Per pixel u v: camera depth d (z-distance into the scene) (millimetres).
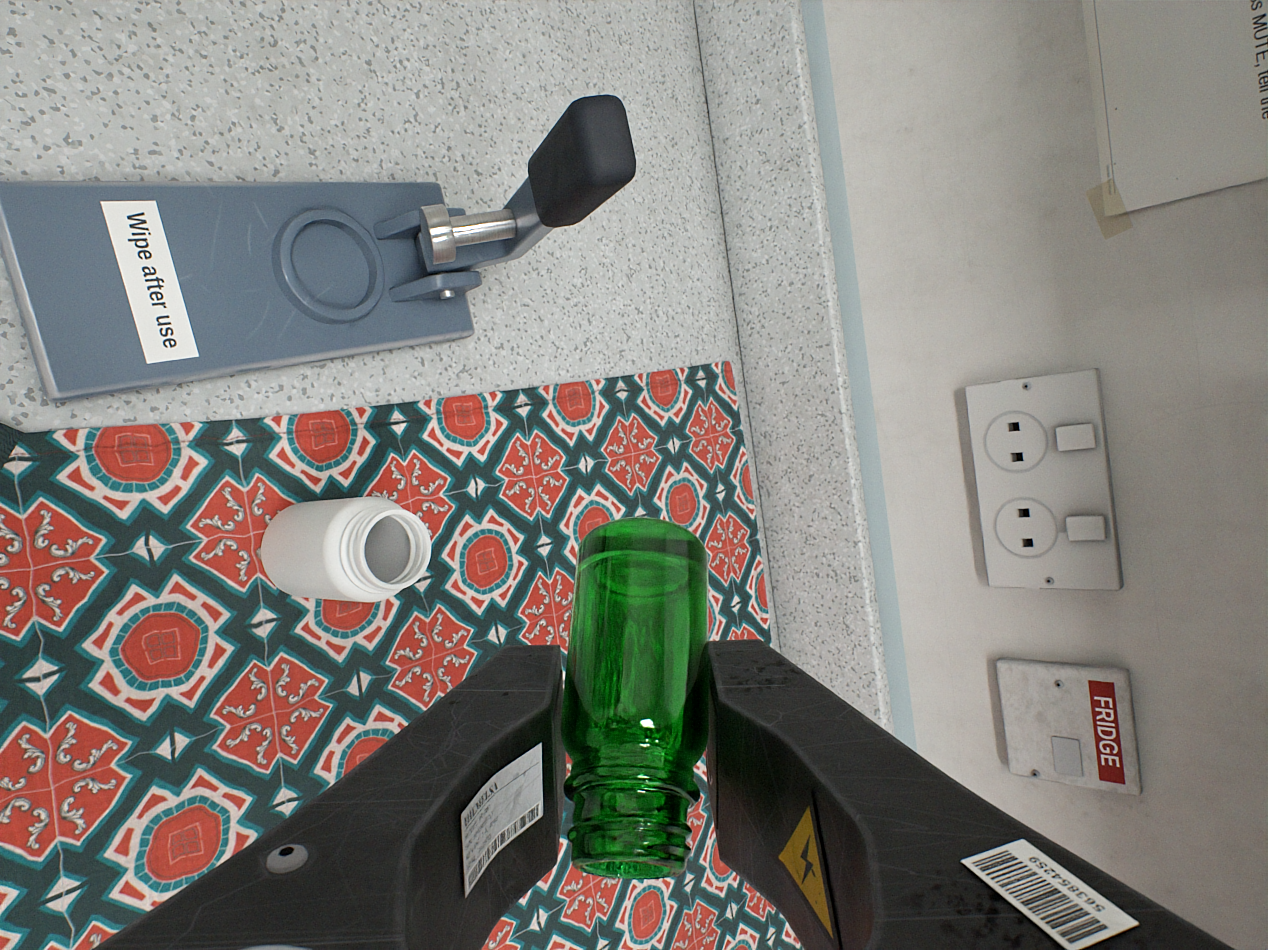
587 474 578
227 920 78
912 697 682
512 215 417
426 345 494
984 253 598
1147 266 533
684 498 650
